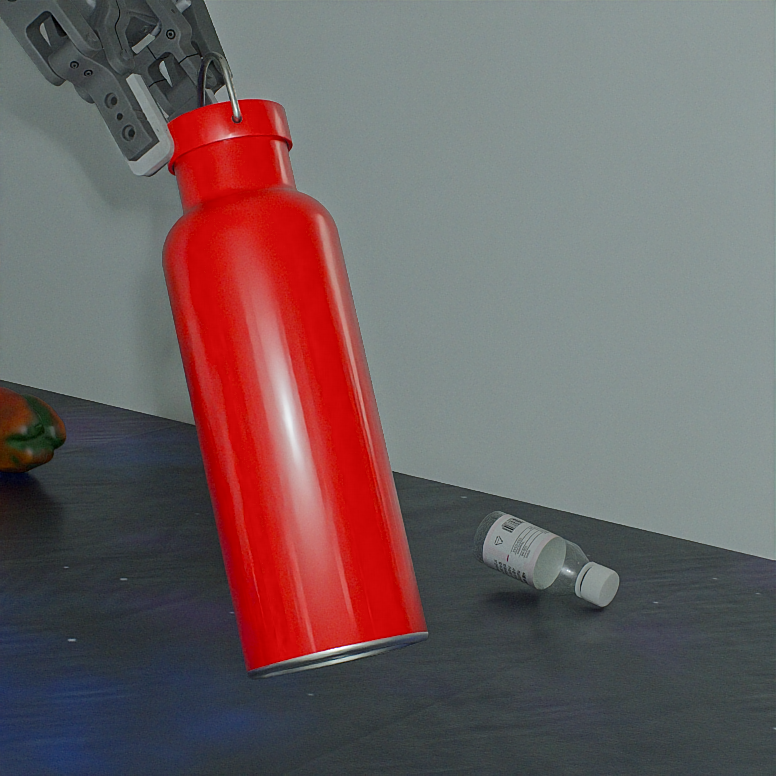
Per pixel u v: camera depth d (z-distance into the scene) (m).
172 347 2.094
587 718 1.257
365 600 0.757
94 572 1.518
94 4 0.828
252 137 0.801
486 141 1.797
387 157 1.872
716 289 1.672
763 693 1.306
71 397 2.078
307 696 1.282
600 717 1.259
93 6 0.828
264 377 0.769
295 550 0.758
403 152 1.859
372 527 0.768
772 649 1.388
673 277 1.696
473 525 1.661
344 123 1.898
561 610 1.457
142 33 0.860
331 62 1.897
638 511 1.756
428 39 1.820
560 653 1.370
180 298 0.792
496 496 1.749
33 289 2.220
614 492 1.769
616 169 1.715
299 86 1.927
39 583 1.489
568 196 1.750
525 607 1.462
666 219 1.691
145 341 2.119
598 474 1.777
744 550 1.695
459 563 1.560
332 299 0.787
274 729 1.228
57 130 2.153
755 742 1.226
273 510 0.762
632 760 1.195
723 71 1.635
